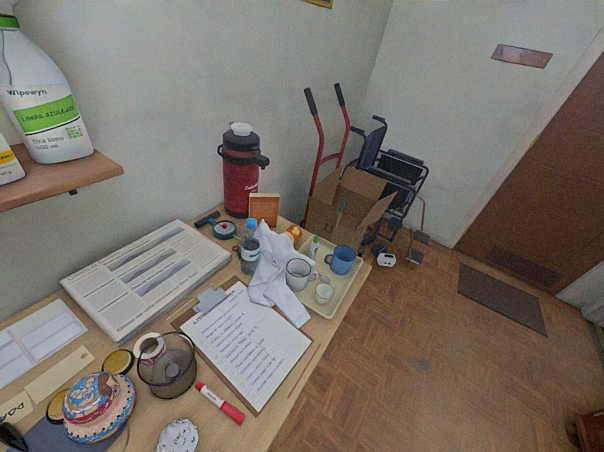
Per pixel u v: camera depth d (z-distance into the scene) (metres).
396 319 1.657
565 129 1.588
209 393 0.558
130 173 0.760
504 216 1.992
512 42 1.540
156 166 0.821
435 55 1.767
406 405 1.274
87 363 0.580
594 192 1.649
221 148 0.924
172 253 0.817
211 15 0.750
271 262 0.823
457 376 1.428
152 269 0.758
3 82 0.395
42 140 0.460
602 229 1.711
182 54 0.731
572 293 1.972
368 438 1.146
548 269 1.996
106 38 0.575
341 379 1.321
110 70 0.607
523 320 1.809
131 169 0.758
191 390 0.572
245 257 0.793
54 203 0.634
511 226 1.991
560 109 1.560
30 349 0.582
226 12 0.785
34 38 0.486
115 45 0.594
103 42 0.574
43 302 0.672
